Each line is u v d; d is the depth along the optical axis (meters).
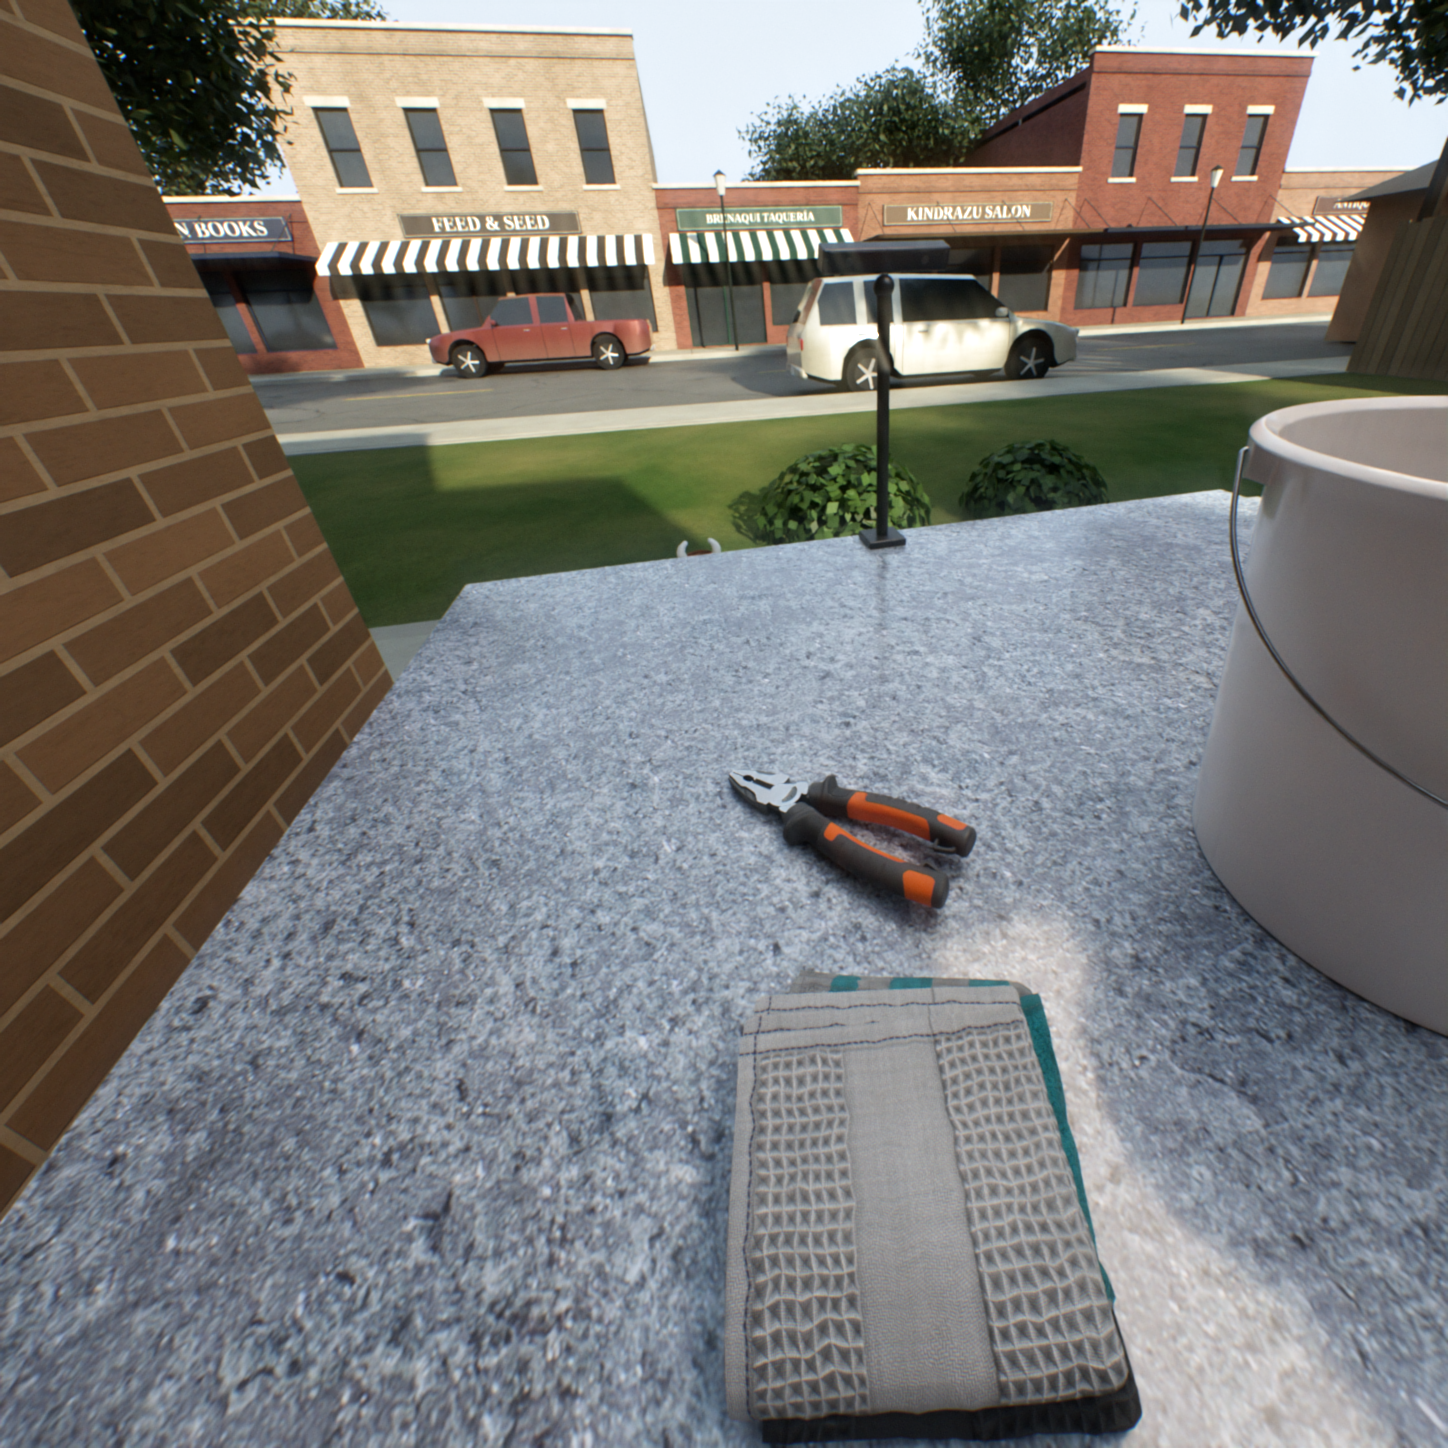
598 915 0.366
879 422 0.829
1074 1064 0.284
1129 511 0.997
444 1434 0.197
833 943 0.344
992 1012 0.269
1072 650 0.615
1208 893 0.362
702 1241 0.236
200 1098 0.287
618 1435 0.196
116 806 0.667
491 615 0.748
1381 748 0.254
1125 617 0.673
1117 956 0.330
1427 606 0.225
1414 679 0.236
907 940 0.343
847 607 0.725
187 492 0.813
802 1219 0.211
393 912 0.374
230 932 0.367
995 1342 0.188
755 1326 0.194
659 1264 0.231
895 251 0.725
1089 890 0.367
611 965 0.338
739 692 0.574
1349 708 0.262
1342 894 0.290
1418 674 0.234
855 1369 0.188
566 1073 0.290
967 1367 0.185
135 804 0.688
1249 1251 0.227
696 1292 0.224
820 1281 0.200
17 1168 0.540
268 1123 0.277
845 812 0.415
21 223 0.652
